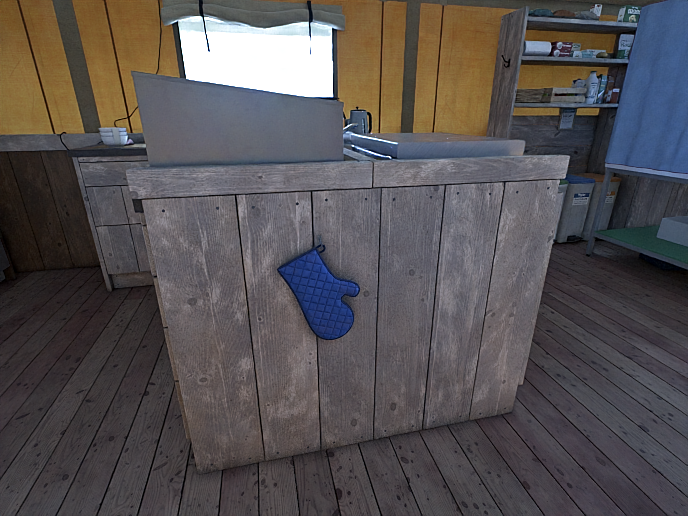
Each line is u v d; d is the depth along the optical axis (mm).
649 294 2442
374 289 1129
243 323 1070
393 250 1098
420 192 1052
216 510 1118
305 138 985
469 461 1277
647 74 2486
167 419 1452
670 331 2026
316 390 1215
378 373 1251
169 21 2481
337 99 2734
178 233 939
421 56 3006
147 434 1385
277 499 1148
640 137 2550
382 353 1225
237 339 1083
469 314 1250
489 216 1132
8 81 2463
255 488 1183
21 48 2419
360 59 2909
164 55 2607
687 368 1732
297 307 1091
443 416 1397
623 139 2683
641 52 2495
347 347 1183
